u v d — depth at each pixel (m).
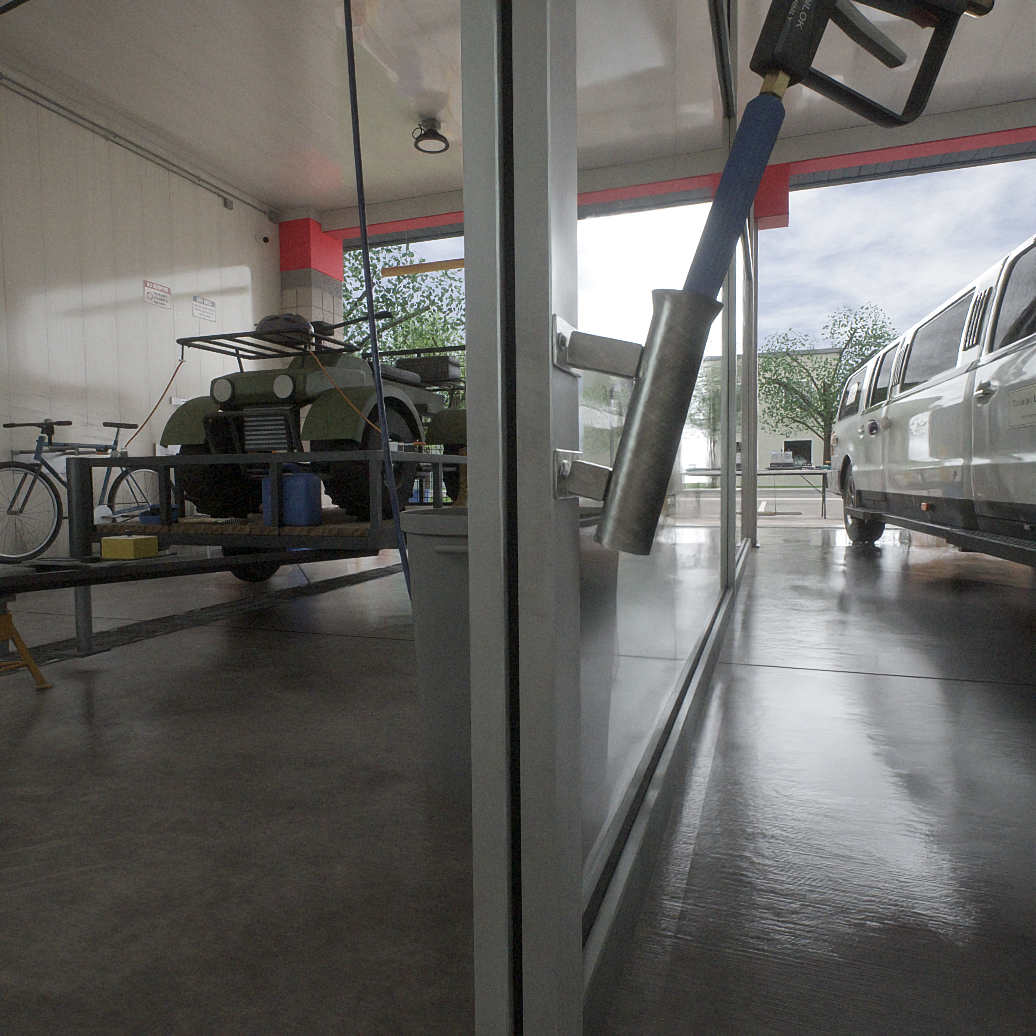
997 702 2.047
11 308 5.110
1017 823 1.338
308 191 7.334
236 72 5.192
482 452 0.634
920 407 4.595
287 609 3.687
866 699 2.088
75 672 2.498
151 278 6.256
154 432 6.298
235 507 3.695
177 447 6.515
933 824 1.337
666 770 1.353
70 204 5.533
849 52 5.031
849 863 1.206
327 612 3.584
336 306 8.201
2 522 5.061
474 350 0.631
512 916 0.664
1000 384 3.298
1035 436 2.947
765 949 0.989
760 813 1.389
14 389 5.135
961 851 1.240
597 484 0.634
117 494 5.947
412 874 1.187
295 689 2.253
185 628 3.234
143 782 1.565
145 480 5.714
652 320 0.610
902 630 3.010
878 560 5.494
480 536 0.638
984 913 1.065
